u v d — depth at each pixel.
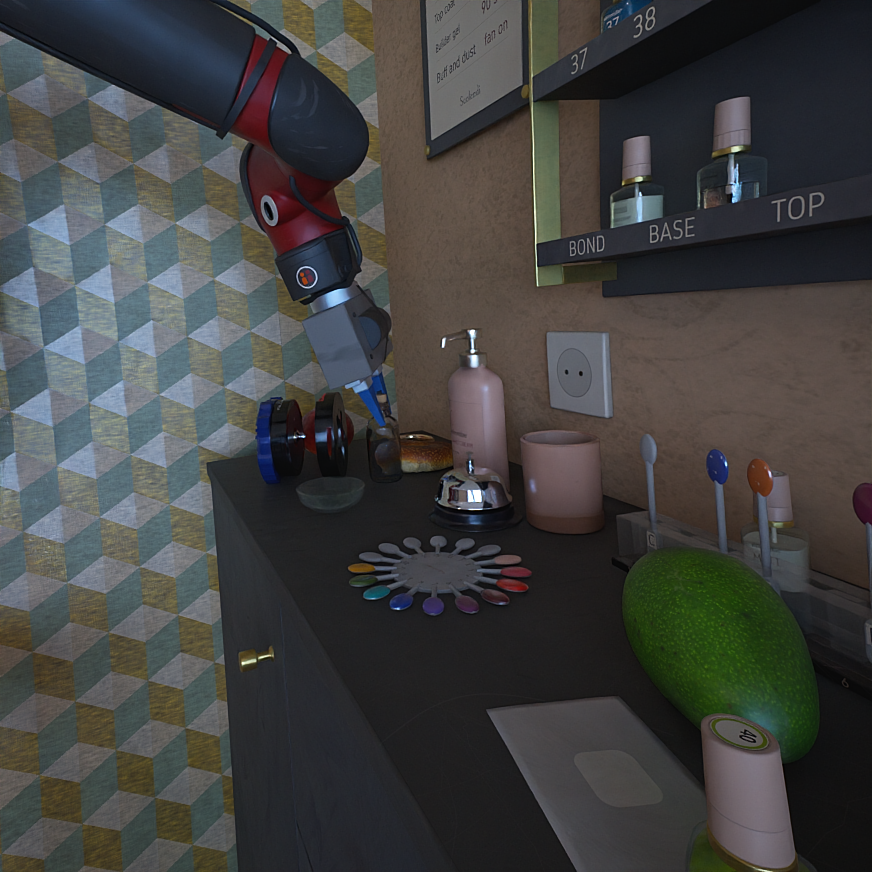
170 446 1.004
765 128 0.459
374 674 0.368
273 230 0.690
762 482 0.390
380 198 1.091
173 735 1.032
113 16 0.484
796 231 0.419
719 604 0.301
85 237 0.952
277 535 0.597
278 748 0.587
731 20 0.434
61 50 0.503
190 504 1.019
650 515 0.474
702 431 0.543
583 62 0.494
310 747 0.467
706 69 0.496
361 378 0.672
